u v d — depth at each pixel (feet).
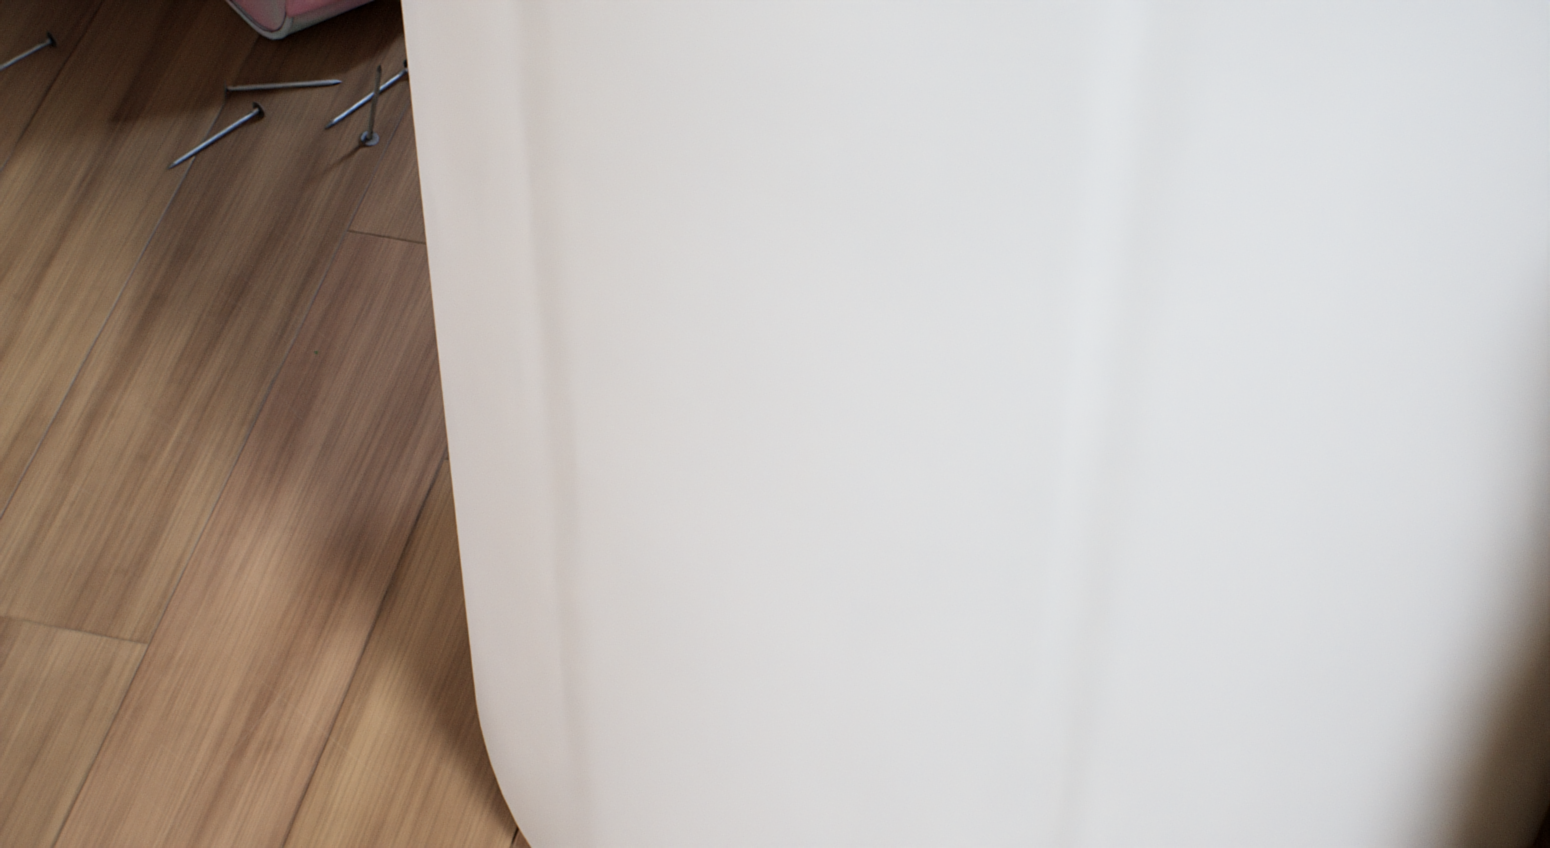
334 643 5.155
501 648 4.540
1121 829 4.061
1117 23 3.147
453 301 4.151
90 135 6.011
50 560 5.266
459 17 3.694
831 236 3.438
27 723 5.026
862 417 3.611
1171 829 4.071
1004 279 3.408
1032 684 3.864
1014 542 3.692
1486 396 3.646
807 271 3.488
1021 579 3.734
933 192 3.347
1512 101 3.301
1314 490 3.652
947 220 3.367
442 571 5.267
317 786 4.953
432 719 5.050
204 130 6.025
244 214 5.864
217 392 5.544
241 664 5.120
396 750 5.005
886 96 3.276
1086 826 4.055
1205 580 3.732
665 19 3.354
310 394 5.545
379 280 5.747
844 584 3.817
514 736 4.652
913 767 4.016
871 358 3.542
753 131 3.387
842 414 3.620
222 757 4.988
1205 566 3.714
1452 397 3.615
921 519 3.697
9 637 5.149
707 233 3.529
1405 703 4.030
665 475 3.855
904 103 3.275
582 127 3.564
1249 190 3.301
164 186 5.914
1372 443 3.621
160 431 5.476
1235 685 3.880
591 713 4.331
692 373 3.699
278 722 5.039
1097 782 3.992
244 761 4.984
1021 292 3.416
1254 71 3.188
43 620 5.175
